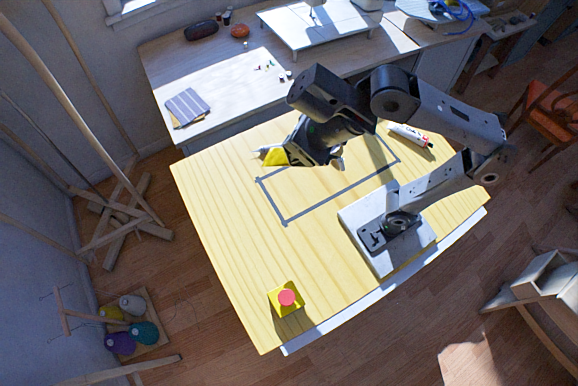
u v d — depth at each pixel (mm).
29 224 1062
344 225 825
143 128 1609
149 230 1517
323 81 405
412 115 400
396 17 1307
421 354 1273
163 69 1095
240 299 734
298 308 677
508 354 1236
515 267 1465
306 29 1093
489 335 1291
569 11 2319
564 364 1087
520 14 1675
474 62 1824
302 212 848
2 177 990
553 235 1555
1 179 979
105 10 965
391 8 1349
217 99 1015
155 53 1147
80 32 970
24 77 956
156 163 1767
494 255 1507
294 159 609
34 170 1286
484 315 1346
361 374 1241
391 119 420
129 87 1344
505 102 2110
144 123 1585
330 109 431
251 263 779
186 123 955
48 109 1134
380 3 1158
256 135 968
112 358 1178
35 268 974
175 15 1175
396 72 392
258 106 1000
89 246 1159
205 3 1204
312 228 826
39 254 1046
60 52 978
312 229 825
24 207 1072
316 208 854
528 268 1112
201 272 1473
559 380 1179
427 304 1396
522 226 1589
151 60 1125
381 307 1398
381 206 839
